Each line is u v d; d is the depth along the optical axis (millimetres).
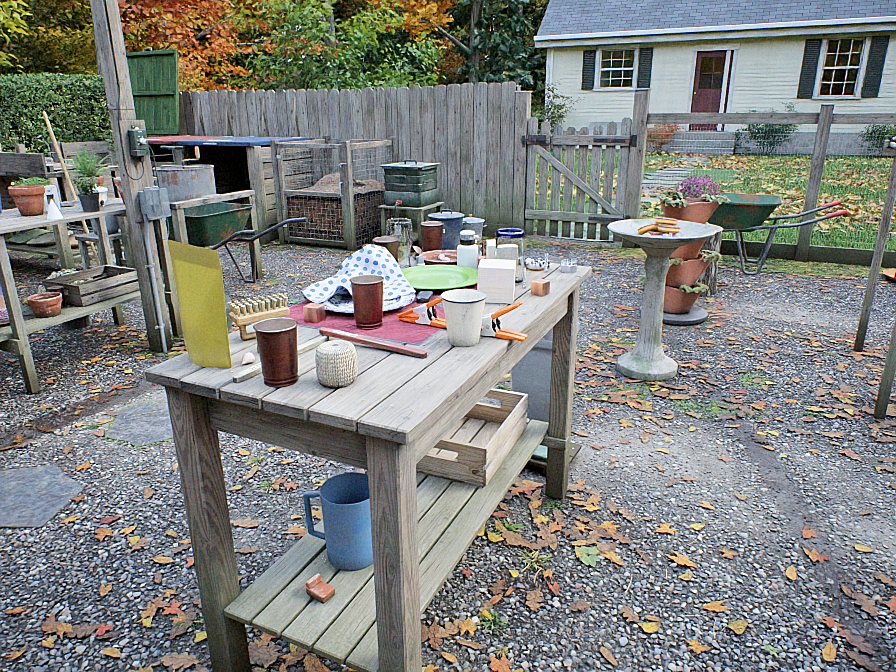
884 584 1854
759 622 1726
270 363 1166
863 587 1840
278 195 6334
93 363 3511
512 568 1927
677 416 2860
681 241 2901
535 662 1604
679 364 3403
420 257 1985
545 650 1640
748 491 2304
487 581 1874
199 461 1310
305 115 7303
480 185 6644
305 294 1663
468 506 1787
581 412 2901
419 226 6082
